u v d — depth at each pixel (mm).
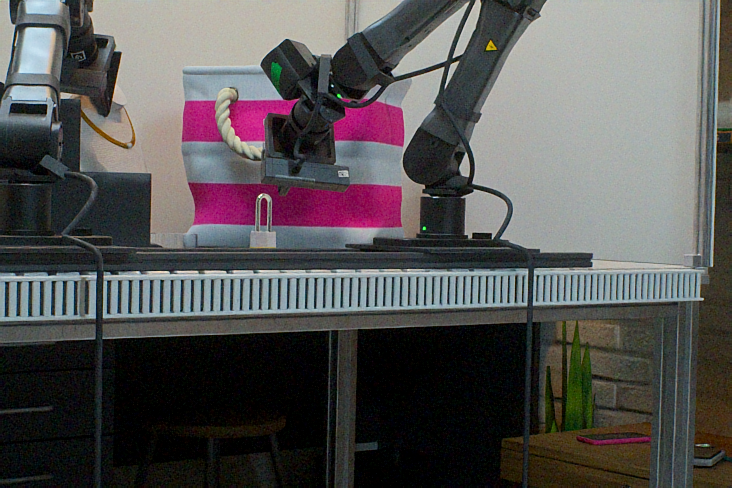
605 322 3216
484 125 2486
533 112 2383
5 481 2470
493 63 1830
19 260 1450
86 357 2602
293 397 3635
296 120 1948
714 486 2399
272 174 1934
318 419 3686
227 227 2351
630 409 3147
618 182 2223
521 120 2407
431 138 1855
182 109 2590
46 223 1519
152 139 2555
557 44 2336
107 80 2131
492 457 3443
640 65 2185
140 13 2531
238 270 1603
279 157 1977
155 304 1495
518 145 2413
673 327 2056
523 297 1814
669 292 1976
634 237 2195
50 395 2561
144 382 3371
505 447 2826
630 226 2202
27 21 1647
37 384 2545
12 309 1400
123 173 1872
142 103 2541
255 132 2314
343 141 2282
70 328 1481
